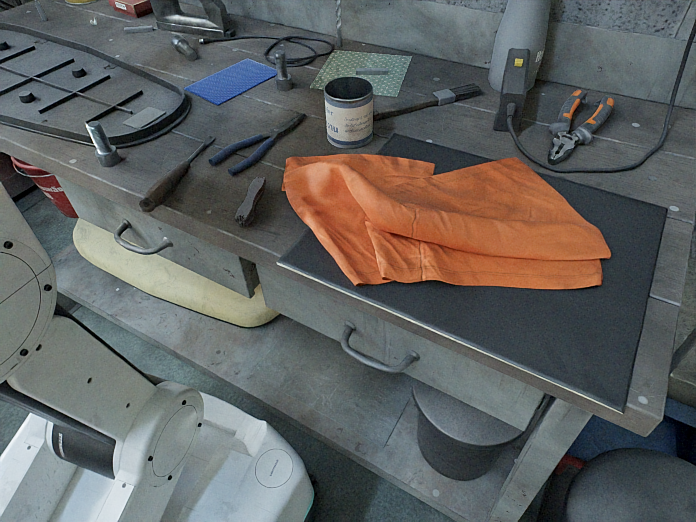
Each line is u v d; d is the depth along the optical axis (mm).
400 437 1073
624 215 633
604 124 788
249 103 872
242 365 1211
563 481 1097
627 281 556
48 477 753
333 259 594
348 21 1021
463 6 896
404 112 827
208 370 1206
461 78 912
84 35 1097
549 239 579
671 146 740
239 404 1334
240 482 827
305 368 1199
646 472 858
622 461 873
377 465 1033
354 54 995
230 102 876
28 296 448
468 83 898
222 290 1270
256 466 844
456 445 876
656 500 828
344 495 1164
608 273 565
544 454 658
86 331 574
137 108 858
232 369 1204
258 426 921
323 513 1139
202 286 1283
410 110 830
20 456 722
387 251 582
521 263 577
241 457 856
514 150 747
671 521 806
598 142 754
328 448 1243
